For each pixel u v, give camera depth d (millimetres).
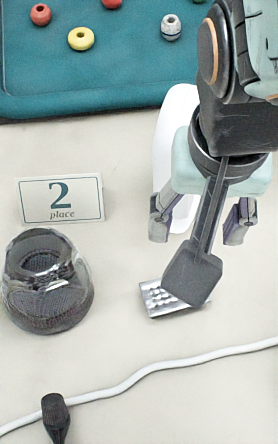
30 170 795
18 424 672
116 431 673
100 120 821
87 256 749
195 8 877
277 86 340
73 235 760
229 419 675
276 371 693
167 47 853
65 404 664
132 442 668
